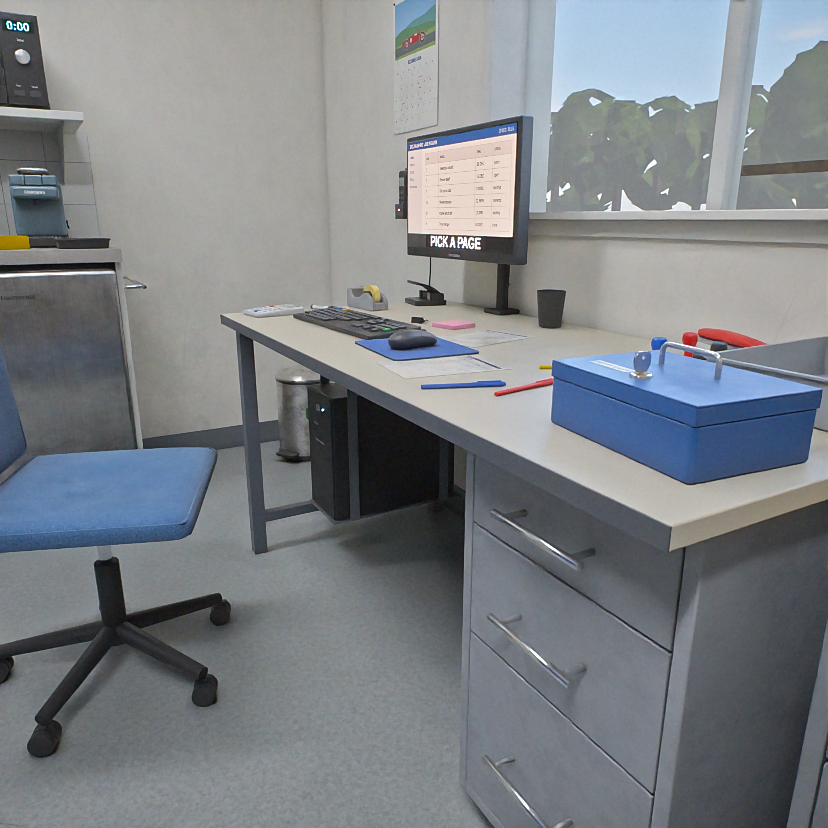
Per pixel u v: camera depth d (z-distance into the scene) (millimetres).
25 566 2033
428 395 1045
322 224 3047
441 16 2081
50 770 1282
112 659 1605
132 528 1256
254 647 1650
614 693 805
